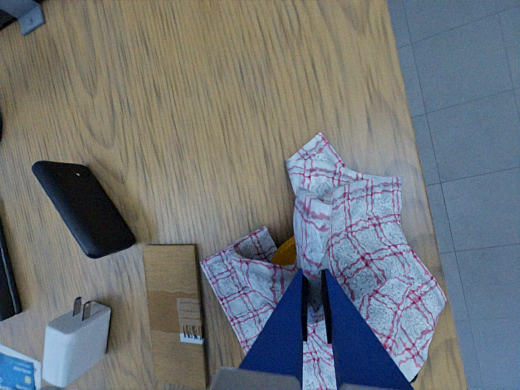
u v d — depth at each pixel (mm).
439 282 166
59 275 271
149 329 241
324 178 156
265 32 186
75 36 239
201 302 221
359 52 169
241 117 197
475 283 933
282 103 187
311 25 177
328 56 175
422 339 146
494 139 883
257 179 197
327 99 177
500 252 903
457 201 929
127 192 236
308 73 180
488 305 926
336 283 98
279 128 189
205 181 211
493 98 875
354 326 73
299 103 183
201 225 215
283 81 185
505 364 925
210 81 202
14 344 304
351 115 174
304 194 105
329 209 93
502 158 880
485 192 902
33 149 268
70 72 245
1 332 309
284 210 193
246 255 179
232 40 194
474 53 880
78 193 212
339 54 173
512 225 887
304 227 104
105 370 262
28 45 258
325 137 180
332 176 157
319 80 178
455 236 940
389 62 164
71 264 265
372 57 167
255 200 199
